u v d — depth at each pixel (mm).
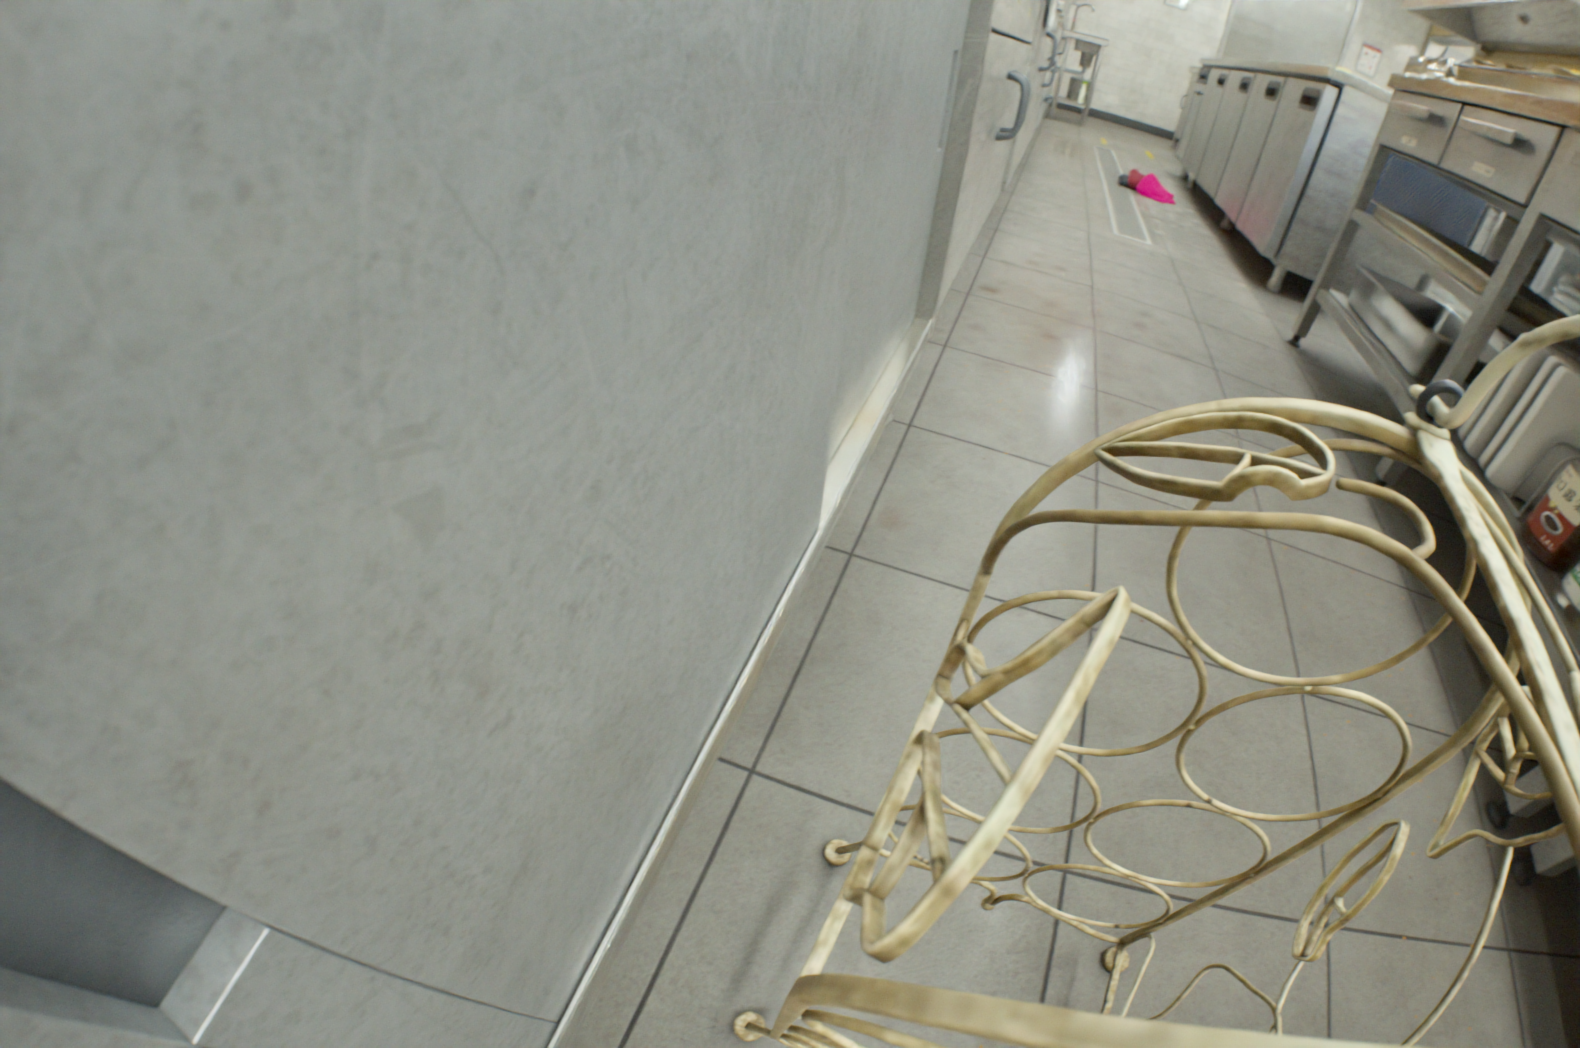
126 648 61
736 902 472
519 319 132
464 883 165
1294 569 832
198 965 81
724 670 394
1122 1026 61
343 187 78
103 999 59
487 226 112
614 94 131
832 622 694
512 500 151
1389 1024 379
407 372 106
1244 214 2038
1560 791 61
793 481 421
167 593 67
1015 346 1225
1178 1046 55
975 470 914
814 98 245
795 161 251
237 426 74
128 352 54
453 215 103
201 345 64
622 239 159
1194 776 584
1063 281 1553
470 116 96
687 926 453
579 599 198
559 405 158
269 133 62
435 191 96
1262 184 1878
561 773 215
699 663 341
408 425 110
